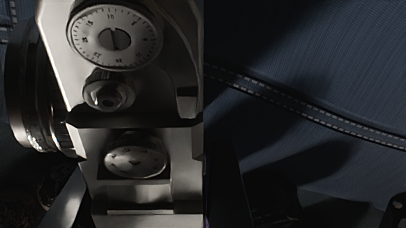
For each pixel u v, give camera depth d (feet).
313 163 0.838
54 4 0.304
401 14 0.583
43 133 0.477
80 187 0.561
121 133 0.387
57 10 0.308
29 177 0.889
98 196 0.474
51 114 0.456
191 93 0.359
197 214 0.475
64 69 0.351
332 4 0.570
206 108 0.718
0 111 0.735
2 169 0.866
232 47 0.624
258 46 0.623
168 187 0.446
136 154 0.379
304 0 0.565
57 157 0.837
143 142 0.372
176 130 0.388
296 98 0.706
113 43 0.303
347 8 0.575
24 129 0.478
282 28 0.599
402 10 0.578
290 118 0.742
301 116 0.739
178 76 0.346
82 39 0.300
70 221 0.523
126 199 0.454
